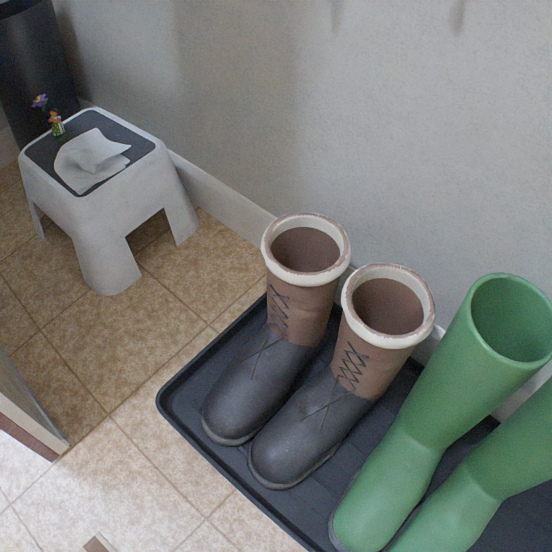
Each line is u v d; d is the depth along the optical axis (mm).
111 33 834
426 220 595
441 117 476
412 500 582
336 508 624
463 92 434
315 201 743
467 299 426
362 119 562
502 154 448
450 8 376
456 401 479
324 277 571
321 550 603
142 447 701
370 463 620
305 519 633
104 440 704
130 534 614
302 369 783
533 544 582
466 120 455
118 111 1044
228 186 908
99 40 885
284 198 799
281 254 675
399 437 624
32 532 599
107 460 684
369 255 732
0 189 1086
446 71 432
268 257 584
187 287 893
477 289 443
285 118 663
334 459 688
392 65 475
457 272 612
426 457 600
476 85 417
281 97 638
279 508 644
